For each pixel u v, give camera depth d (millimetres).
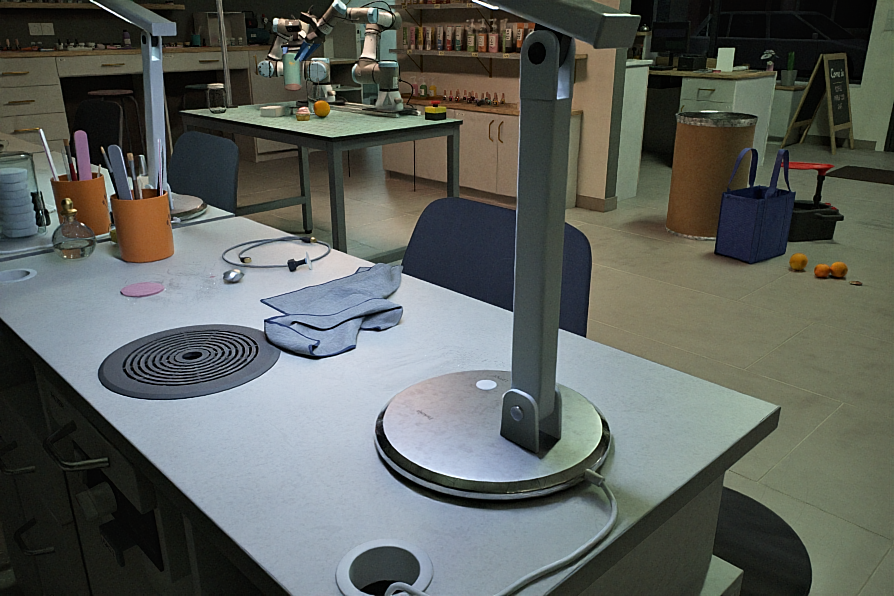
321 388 746
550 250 550
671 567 699
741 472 1978
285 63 3256
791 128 6865
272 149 6394
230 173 1773
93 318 923
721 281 3429
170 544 708
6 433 1191
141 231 1115
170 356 810
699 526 723
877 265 3649
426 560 505
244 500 572
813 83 6697
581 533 534
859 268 3605
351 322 875
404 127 2981
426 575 491
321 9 7047
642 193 5182
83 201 1242
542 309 564
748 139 3911
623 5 4264
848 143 7023
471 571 497
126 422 683
